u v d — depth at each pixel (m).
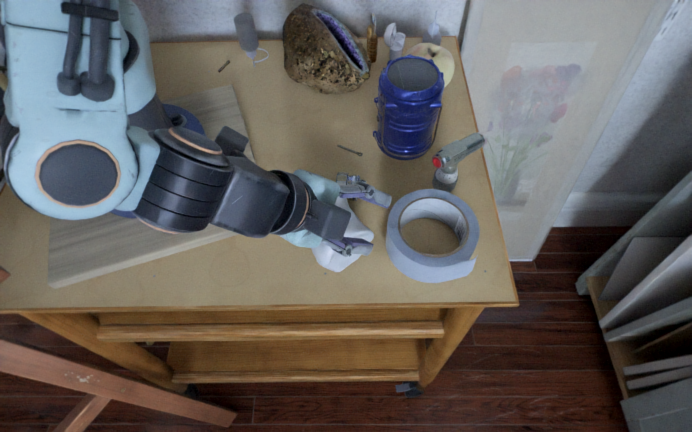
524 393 1.134
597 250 1.360
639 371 1.014
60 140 0.172
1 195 0.605
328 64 0.637
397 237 0.505
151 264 0.542
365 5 0.788
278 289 0.520
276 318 0.719
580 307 1.259
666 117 1.024
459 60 0.747
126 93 0.436
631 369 1.044
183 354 1.029
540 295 1.281
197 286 0.524
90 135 0.177
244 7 0.792
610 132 1.068
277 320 0.717
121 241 0.541
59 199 0.179
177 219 0.223
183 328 0.710
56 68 0.166
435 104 0.539
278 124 0.671
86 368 0.704
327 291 0.517
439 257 0.489
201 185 0.222
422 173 0.613
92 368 0.714
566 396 1.128
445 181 0.573
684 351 1.079
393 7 0.791
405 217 0.547
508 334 1.219
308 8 0.667
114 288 0.525
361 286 0.520
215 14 0.804
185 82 0.729
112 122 0.183
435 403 1.124
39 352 0.631
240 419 1.112
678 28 0.826
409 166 0.620
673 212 0.935
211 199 0.232
